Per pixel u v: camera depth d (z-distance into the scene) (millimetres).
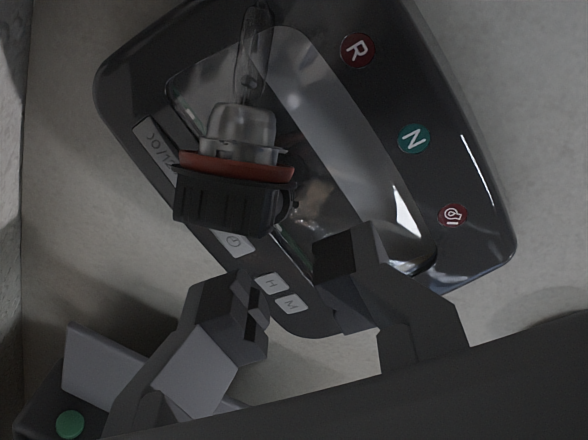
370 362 221
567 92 128
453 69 132
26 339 290
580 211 149
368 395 54
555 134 136
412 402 50
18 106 175
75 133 178
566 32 118
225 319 96
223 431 60
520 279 172
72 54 157
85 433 221
